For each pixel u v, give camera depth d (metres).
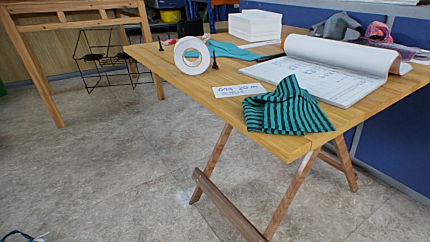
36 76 1.438
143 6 1.638
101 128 1.627
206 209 1.063
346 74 0.569
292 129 0.359
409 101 0.936
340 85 0.509
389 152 1.074
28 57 1.381
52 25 1.391
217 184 1.193
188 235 0.955
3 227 0.978
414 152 0.987
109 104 1.937
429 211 1.065
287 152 0.323
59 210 1.051
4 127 1.626
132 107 1.896
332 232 0.972
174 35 4.313
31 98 2.018
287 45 0.672
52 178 1.218
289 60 0.663
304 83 0.517
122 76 2.490
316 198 1.122
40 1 1.322
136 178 1.224
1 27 2.000
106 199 1.106
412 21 0.840
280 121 0.370
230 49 0.746
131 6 1.596
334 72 0.580
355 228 0.988
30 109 1.851
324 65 0.627
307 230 0.978
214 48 0.758
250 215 1.038
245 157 1.376
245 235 0.835
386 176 1.199
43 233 0.956
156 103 1.960
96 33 2.406
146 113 1.814
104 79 2.412
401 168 1.055
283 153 0.327
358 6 0.981
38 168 1.281
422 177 0.996
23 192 1.137
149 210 1.056
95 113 1.806
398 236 0.959
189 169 1.285
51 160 1.338
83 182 1.197
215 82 0.538
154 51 0.762
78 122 1.692
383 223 1.010
